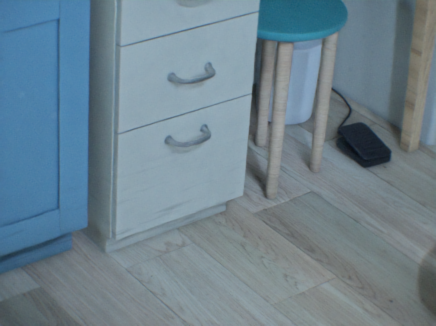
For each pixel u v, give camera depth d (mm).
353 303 2739
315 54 3325
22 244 2681
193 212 2888
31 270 2768
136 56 2573
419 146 3359
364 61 3485
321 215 3036
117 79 2580
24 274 2754
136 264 2816
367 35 3447
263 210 3039
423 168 3260
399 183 3187
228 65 2748
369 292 2778
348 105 3526
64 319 2627
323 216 3033
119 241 2852
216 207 3004
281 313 2693
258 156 3259
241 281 2784
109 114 2640
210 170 2860
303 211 3046
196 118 2759
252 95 3552
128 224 2774
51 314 2639
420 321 2698
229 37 2712
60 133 2610
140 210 2778
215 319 2661
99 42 2594
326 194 3120
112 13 2522
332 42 3016
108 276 2768
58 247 2820
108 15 2537
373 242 2950
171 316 2660
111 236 2786
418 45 3176
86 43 2548
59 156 2638
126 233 2783
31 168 2614
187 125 2752
